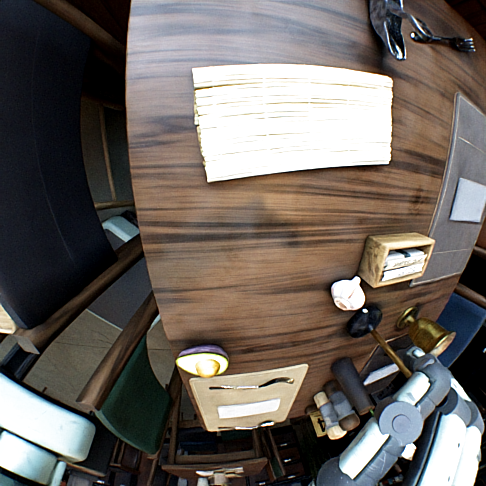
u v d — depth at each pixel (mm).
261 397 390
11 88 85
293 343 323
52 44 102
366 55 159
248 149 179
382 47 155
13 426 138
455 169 232
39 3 63
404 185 233
